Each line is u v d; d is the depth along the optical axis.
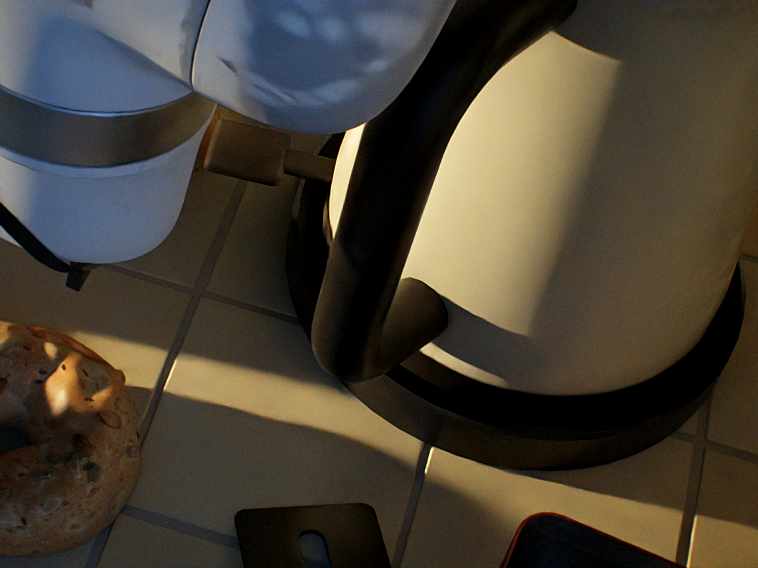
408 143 0.474
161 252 0.668
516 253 0.569
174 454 0.612
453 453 0.629
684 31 0.501
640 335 0.600
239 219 0.685
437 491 0.621
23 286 0.646
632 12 0.498
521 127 0.537
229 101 0.389
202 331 0.647
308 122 0.388
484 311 0.590
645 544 0.622
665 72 0.511
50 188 0.448
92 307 0.646
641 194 0.547
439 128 0.474
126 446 0.582
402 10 0.371
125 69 0.399
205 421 0.623
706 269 0.594
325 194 0.678
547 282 0.574
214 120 0.683
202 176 0.695
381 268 0.512
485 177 0.556
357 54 0.372
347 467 0.621
